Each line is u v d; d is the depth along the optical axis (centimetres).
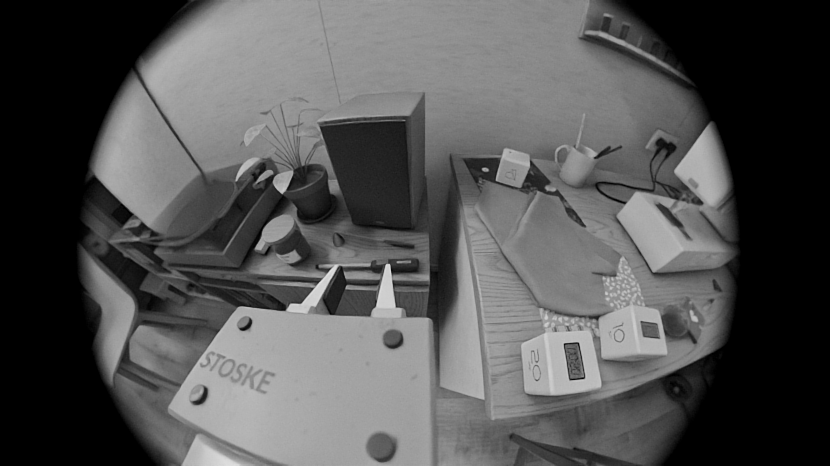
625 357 16.7
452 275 59.0
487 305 26.8
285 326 5.9
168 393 67.0
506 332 24.3
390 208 42.6
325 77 40.1
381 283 10.6
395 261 40.6
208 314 101.5
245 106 43.3
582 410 63.6
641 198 28.3
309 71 38.4
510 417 18.0
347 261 43.6
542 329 23.9
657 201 27.6
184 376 75.3
